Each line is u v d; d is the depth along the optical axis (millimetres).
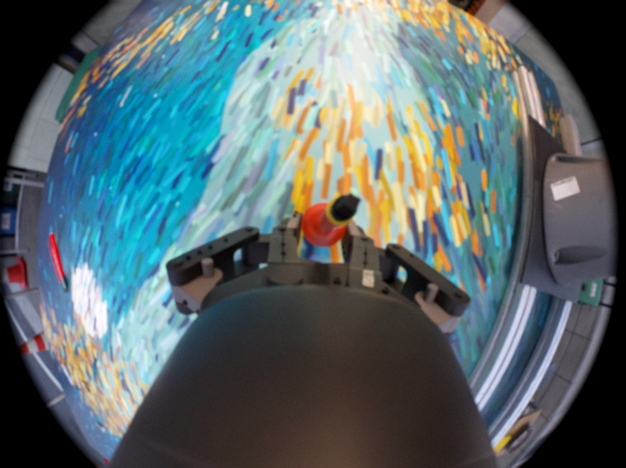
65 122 254
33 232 1048
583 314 700
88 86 251
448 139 241
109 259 257
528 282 197
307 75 243
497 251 243
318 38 240
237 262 122
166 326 257
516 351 246
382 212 246
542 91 227
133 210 254
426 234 246
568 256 162
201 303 66
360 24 237
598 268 106
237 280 77
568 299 195
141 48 246
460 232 244
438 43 235
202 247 94
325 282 82
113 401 269
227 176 249
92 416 279
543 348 224
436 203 244
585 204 118
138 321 258
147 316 257
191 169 250
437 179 243
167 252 254
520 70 198
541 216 194
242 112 246
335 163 246
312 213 147
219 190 250
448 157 242
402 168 244
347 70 242
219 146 248
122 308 259
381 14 235
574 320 784
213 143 248
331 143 245
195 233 252
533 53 239
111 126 251
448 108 239
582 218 125
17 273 917
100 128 252
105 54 248
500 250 243
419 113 241
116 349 262
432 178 244
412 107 241
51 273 265
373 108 243
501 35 224
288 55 242
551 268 191
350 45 240
